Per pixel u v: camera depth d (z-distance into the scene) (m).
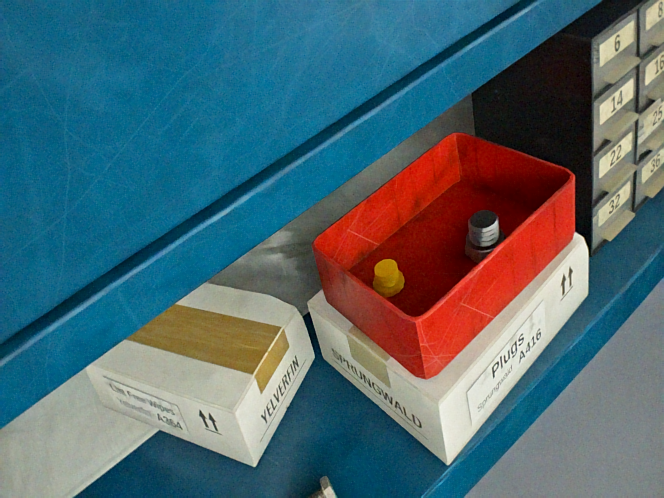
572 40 0.473
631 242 0.558
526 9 0.310
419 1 0.269
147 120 0.214
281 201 0.256
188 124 0.223
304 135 0.255
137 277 0.228
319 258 0.486
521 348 0.467
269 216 0.255
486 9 0.296
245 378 0.475
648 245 0.549
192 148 0.227
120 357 0.537
